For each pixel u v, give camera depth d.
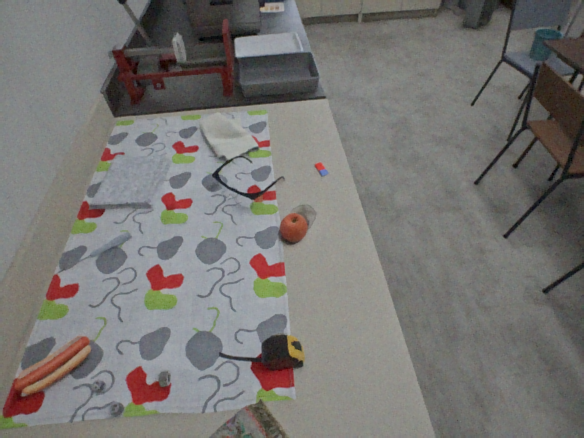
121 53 1.163
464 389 1.406
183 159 1.030
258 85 1.215
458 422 1.329
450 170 2.279
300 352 0.600
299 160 1.010
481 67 3.195
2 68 0.719
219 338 0.667
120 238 0.816
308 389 0.602
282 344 0.587
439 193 2.144
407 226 1.981
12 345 0.653
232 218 0.869
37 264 0.746
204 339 0.667
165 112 1.227
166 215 0.884
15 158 0.736
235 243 0.817
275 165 0.999
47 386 0.617
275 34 1.549
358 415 0.573
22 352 0.661
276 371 0.623
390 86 3.016
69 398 0.603
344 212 0.871
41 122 0.834
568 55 1.736
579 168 1.580
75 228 0.866
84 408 0.592
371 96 2.917
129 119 1.188
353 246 0.801
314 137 1.080
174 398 0.598
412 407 0.577
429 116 2.695
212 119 1.075
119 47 1.164
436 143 2.471
